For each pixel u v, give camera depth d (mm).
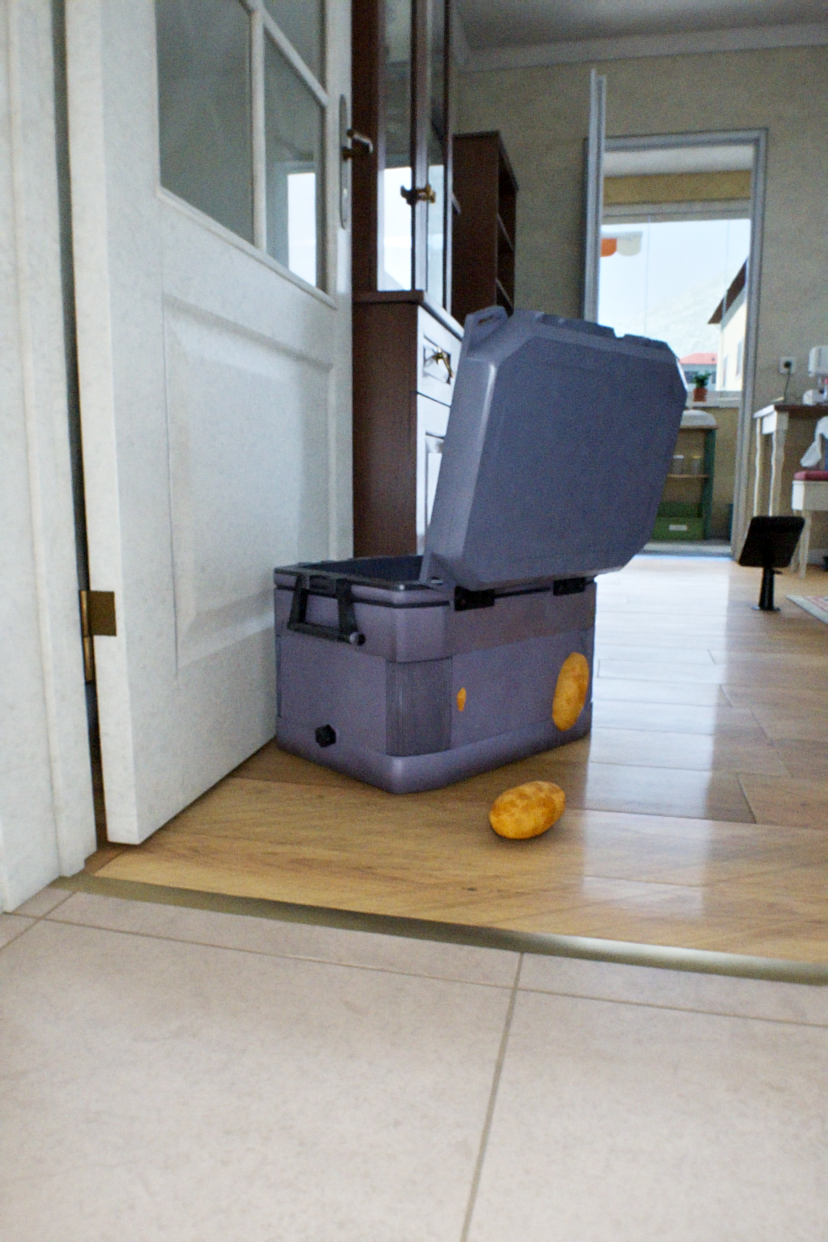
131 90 864
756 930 793
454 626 1139
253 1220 474
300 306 1396
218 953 754
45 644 846
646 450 1216
